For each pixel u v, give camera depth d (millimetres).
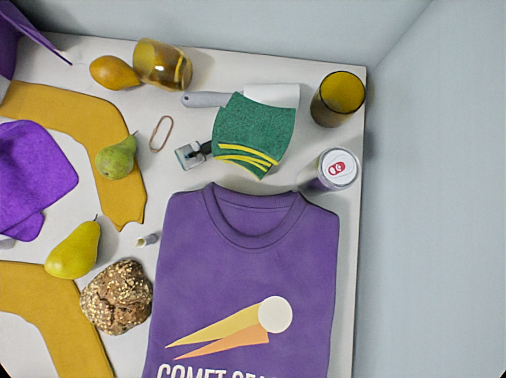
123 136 430
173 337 329
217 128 297
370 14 347
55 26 454
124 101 446
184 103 412
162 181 423
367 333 379
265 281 341
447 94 270
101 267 399
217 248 349
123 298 358
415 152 314
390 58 409
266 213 365
